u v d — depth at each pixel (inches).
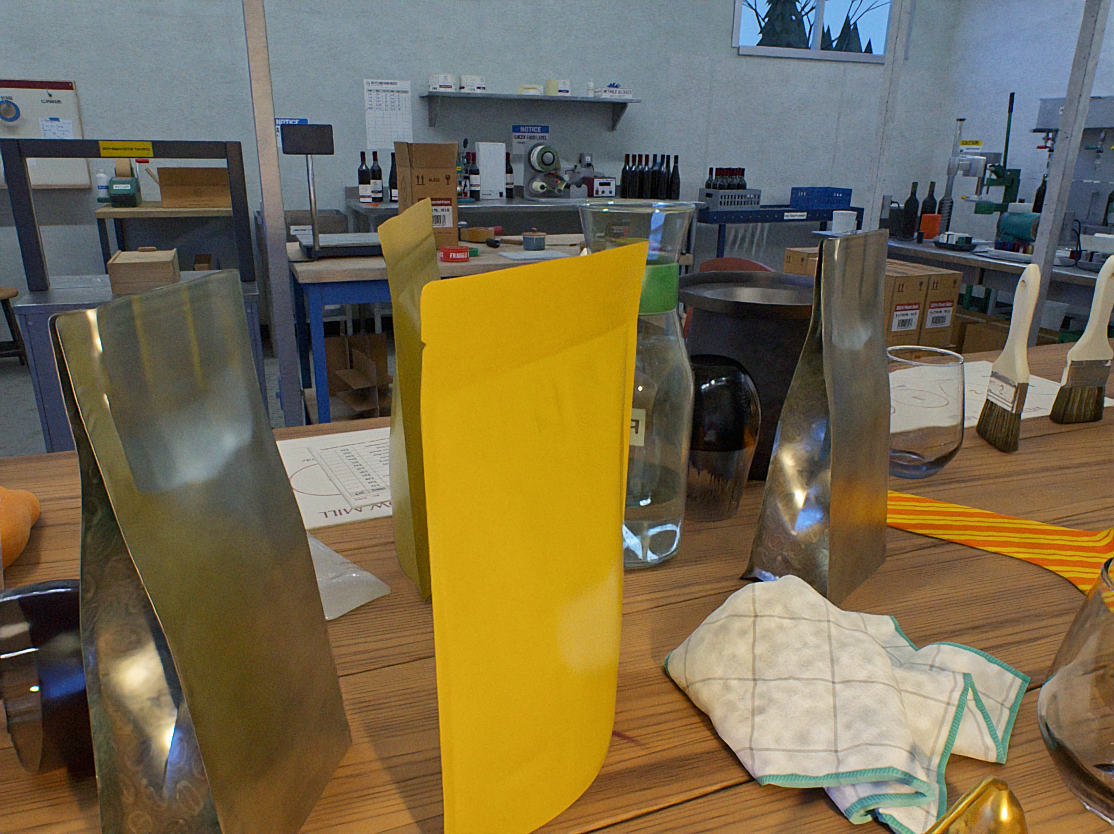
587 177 211.89
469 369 10.73
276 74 190.25
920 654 16.96
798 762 14.30
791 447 20.03
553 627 12.43
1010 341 30.22
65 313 9.39
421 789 14.38
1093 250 139.87
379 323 189.72
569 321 12.88
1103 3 115.99
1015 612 20.14
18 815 13.70
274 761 12.66
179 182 168.85
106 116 180.29
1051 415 34.06
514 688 12.19
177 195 169.72
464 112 209.08
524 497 11.82
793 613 16.82
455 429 10.56
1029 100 236.71
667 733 15.83
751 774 14.59
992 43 245.85
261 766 12.32
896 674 15.93
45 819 13.63
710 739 15.69
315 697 14.02
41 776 14.54
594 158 226.24
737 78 234.95
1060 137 123.33
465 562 11.15
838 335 18.98
